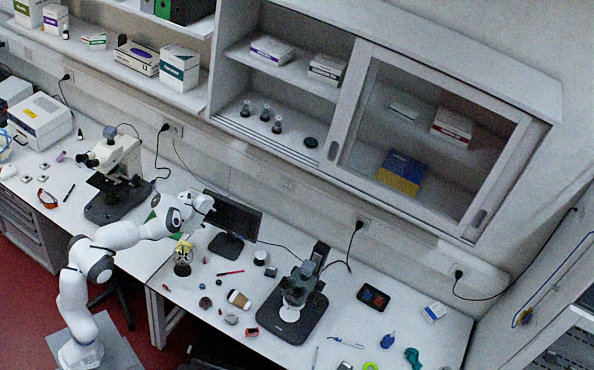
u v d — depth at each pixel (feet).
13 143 8.569
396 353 7.026
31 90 9.425
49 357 8.148
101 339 6.885
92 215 7.514
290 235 8.334
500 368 5.583
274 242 8.154
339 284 7.779
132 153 7.630
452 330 7.502
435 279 7.655
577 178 5.496
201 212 6.945
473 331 7.713
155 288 7.043
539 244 6.320
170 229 6.315
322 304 7.314
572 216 5.618
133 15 7.349
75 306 5.534
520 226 6.314
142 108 8.191
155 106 8.080
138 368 8.413
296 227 8.483
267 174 7.691
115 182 7.495
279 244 8.144
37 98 8.763
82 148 8.853
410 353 6.928
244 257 7.805
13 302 8.745
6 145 8.308
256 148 7.773
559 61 4.827
